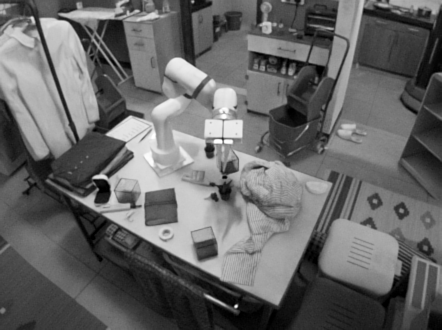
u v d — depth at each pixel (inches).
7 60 48.37
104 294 68.07
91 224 77.34
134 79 137.97
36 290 68.05
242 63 160.95
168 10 121.47
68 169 53.06
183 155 58.67
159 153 54.69
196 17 151.97
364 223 80.76
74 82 61.96
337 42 84.94
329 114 100.91
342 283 49.64
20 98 53.96
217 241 44.66
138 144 62.62
